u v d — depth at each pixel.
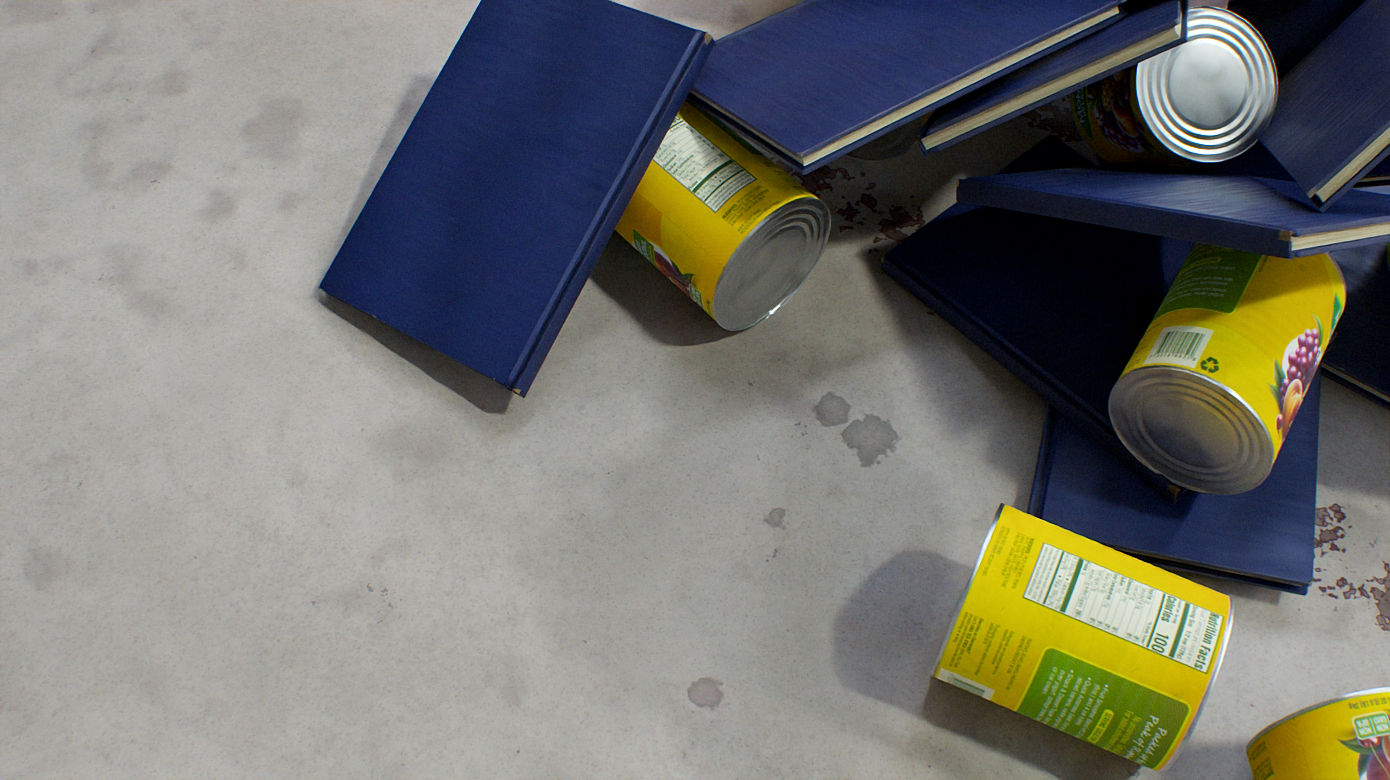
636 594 0.596
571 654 0.579
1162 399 0.567
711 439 0.642
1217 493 0.589
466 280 0.649
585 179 0.643
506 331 0.635
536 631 0.585
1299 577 0.579
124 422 0.640
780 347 0.673
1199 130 0.649
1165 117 0.647
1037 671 0.516
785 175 0.648
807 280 0.697
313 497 0.619
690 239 0.634
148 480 0.622
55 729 0.551
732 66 0.658
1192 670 0.500
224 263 0.697
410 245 0.665
